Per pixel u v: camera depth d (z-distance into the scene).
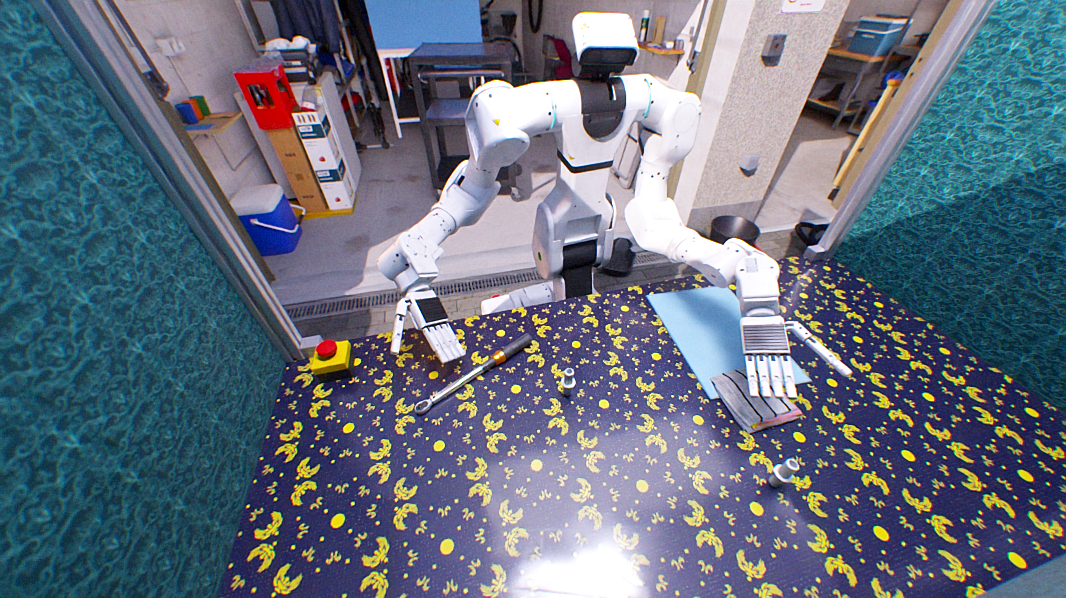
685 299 1.033
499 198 3.163
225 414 0.626
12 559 0.324
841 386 0.823
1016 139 0.772
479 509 0.631
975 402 0.795
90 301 0.433
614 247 2.556
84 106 0.470
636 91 0.839
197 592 0.507
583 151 0.887
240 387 0.679
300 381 0.825
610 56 0.741
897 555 0.585
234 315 0.700
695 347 0.901
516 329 0.949
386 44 3.650
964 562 0.578
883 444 0.723
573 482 0.665
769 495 0.651
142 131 0.532
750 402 0.772
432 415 0.764
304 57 2.608
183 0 2.248
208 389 0.597
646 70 2.974
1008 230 0.806
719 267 0.838
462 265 2.442
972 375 0.848
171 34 2.094
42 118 0.416
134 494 0.444
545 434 0.734
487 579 0.559
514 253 2.540
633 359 0.877
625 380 0.832
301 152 2.612
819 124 4.763
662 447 0.715
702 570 0.569
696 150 2.281
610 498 0.646
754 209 2.566
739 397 0.779
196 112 2.076
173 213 0.590
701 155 2.244
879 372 0.853
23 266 0.372
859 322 0.975
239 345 0.698
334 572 0.564
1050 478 0.676
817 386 0.823
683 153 0.961
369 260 2.478
